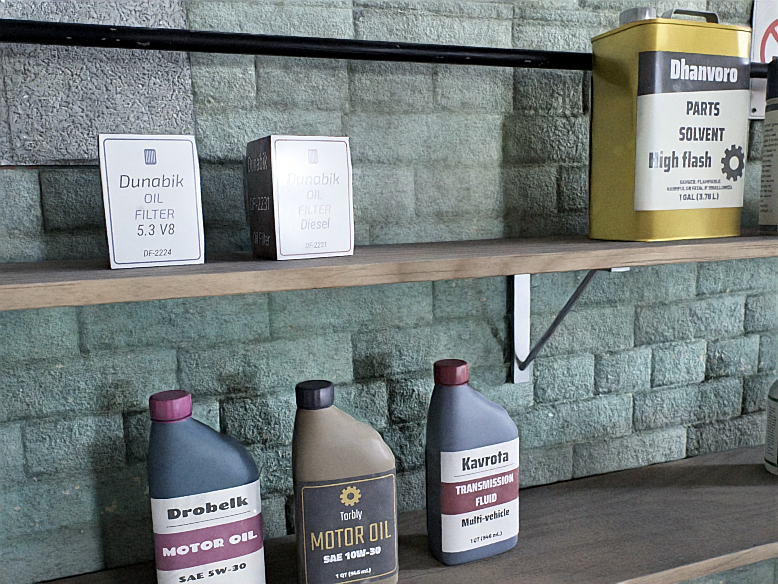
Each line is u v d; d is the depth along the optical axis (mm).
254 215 645
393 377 845
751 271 1019
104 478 739
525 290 873
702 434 1029
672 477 950
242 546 647
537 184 872
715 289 1000
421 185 818
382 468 663
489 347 881
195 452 621
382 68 783
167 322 738
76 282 482
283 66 743
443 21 801
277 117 749
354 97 777
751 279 1021
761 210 790
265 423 792
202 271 526
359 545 665
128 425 740
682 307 984
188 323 746
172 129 714
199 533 628
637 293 951
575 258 623
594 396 955
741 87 745
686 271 976
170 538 621
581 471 960
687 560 734
